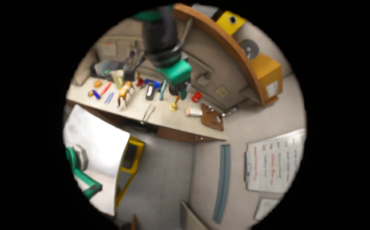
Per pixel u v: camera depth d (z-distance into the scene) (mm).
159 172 1022
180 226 613
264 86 238
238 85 516
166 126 457
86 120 167
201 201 761
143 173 889
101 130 222
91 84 206
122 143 273
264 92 274
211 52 312
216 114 804
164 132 708
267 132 379
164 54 62
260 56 164
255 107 527
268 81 194
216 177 760
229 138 792
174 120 500
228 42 119
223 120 860
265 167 302
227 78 485
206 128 637
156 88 510
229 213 328
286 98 194
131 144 775
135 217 412
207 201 674
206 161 1047
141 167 911
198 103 700
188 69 92
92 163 140
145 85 467
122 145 270
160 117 455
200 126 607
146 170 932
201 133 587
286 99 196
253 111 548
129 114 355
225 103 817
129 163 679
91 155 150
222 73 454
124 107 347
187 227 473
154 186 882
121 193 263
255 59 207
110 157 215
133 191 674
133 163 772
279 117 277
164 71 93
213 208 529
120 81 279
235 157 637
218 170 781
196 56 362
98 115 404
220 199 526
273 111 335
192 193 1027
